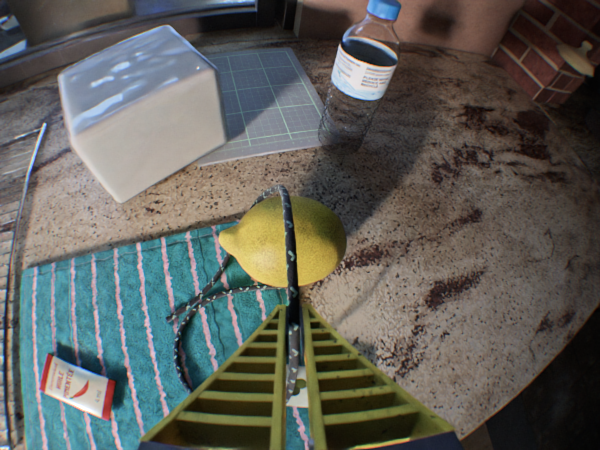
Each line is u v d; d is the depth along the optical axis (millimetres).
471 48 583
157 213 256
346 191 299
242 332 212
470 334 236
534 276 279
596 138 538
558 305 262
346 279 251
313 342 89
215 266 236
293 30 477
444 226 295
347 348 84
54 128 292
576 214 353
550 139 454
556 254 302
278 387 66
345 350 85
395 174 321
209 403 61
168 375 185
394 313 240
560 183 384
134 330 197
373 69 208
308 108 352
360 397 62
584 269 297
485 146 384
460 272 269
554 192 367
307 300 237
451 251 280
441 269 268
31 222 226
